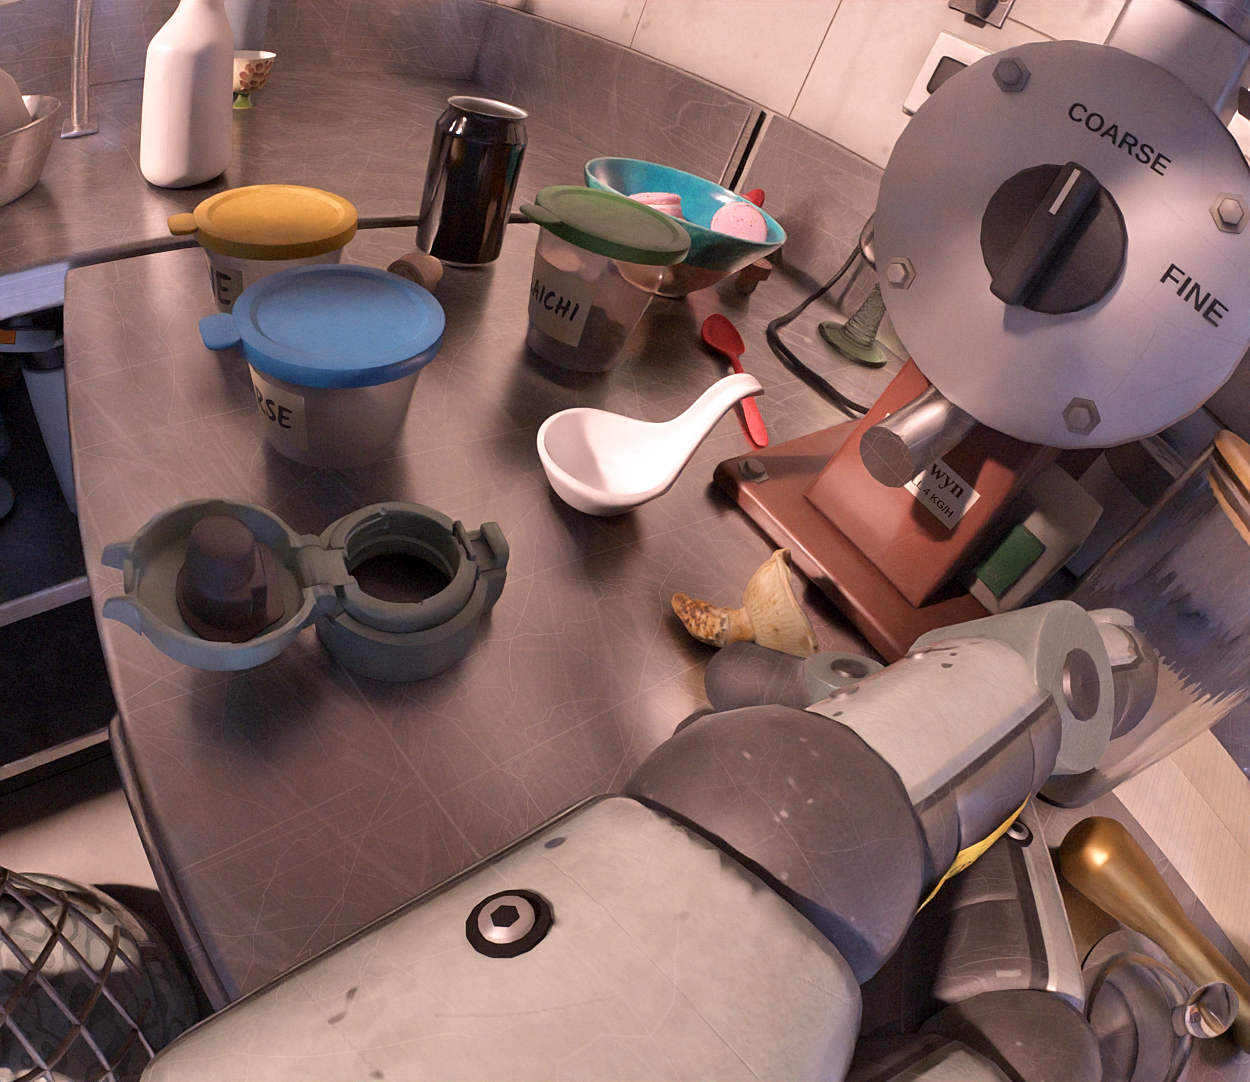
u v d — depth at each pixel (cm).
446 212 40.4
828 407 47.1
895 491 30.5
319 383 22.9
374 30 81.1
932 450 22.5
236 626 17.7
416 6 81.7
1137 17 13.1
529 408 35.3
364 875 17.1
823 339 56.5
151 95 35.7
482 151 37.4
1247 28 10.4
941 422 22.8
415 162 58.8
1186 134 13.2
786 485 35.4
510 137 37.7
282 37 73.1
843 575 31.7
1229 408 40.1
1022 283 17.4
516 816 20.1
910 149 20.5
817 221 62.2
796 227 64.2
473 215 40.7
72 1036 33.0
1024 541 30.0
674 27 68.7
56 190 37.6
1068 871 23.3
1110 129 15.0
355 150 57.4
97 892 59.1
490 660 23.9
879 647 30.3
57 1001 33.8
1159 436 43.6
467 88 92.6
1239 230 13.0
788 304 60.0
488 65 93.4
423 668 21.8
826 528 33.9
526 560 27.8
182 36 33.6
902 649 29.5
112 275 32.1
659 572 29.8
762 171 64.7
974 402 22.1
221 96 39.4
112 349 28.0
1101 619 5.7
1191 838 28.2
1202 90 12.6
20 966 45.0
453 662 23.0
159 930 67.1
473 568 22.4
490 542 23.7
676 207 47.9
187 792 16.6
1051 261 17.4
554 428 30.2
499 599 26.0
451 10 85.6
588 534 30.1
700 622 26.8
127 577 15.5
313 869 16.7
